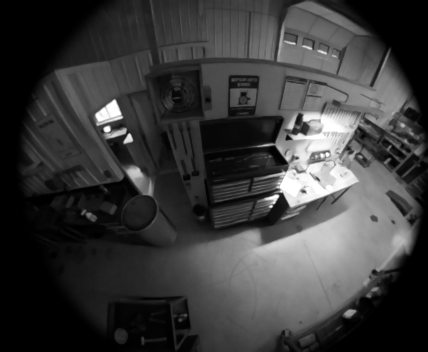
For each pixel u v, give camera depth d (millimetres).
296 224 2272
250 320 1253
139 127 2368
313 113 1422
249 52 3146
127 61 1433
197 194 2137
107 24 1712
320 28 2453
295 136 1419
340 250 1789
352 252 1710
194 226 2327
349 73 3755
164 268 1776
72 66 745
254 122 1334
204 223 2347
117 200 1663
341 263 1625
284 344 880
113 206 1484
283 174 1380
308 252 1875
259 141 1573
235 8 2212
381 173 3090
